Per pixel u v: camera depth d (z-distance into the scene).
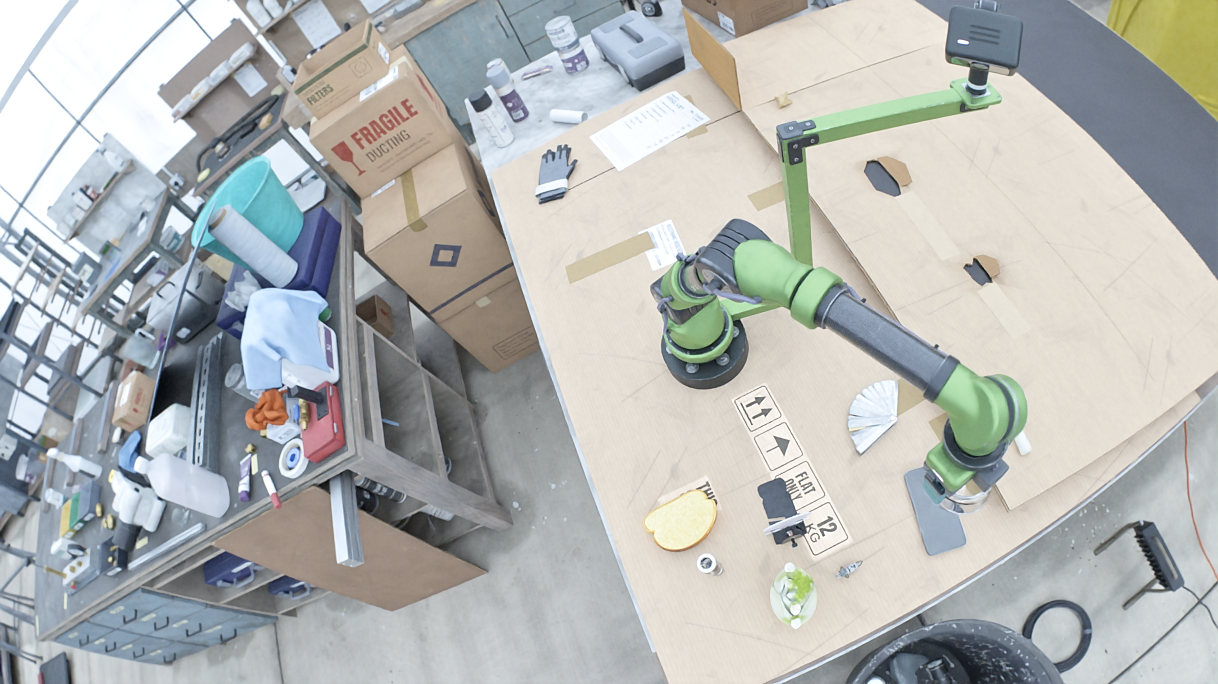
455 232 1.721
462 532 1.941
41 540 1.693
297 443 1.291
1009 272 0.922
